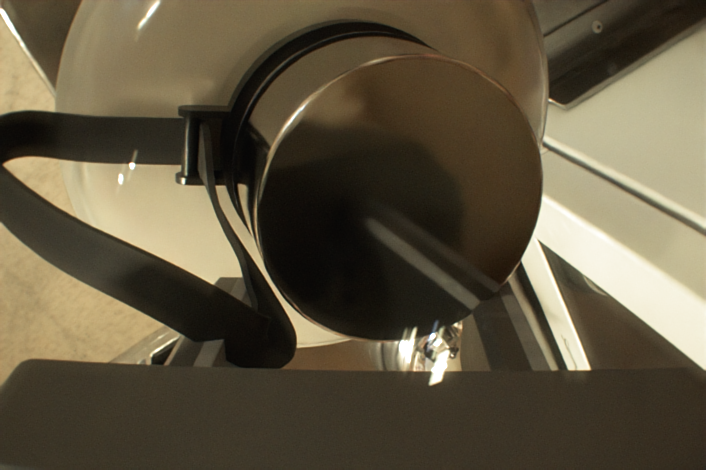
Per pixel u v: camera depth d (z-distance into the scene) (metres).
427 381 0.088
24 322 1.318
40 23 0.346
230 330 0.123
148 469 0.073
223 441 0.077
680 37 0.416
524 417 0.081
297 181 0.121
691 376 0.088
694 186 0.305
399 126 0.122
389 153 0.123
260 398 0.085
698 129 0.337
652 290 0.289
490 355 0.121
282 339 0.133
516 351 0.119
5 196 0.119
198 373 0.089
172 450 0.076
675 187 0.311
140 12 0.148
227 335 0.123
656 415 0.081
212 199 0.139
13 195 0.118
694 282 0.261
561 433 0.079
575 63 0.443
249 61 0.151
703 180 0.305
